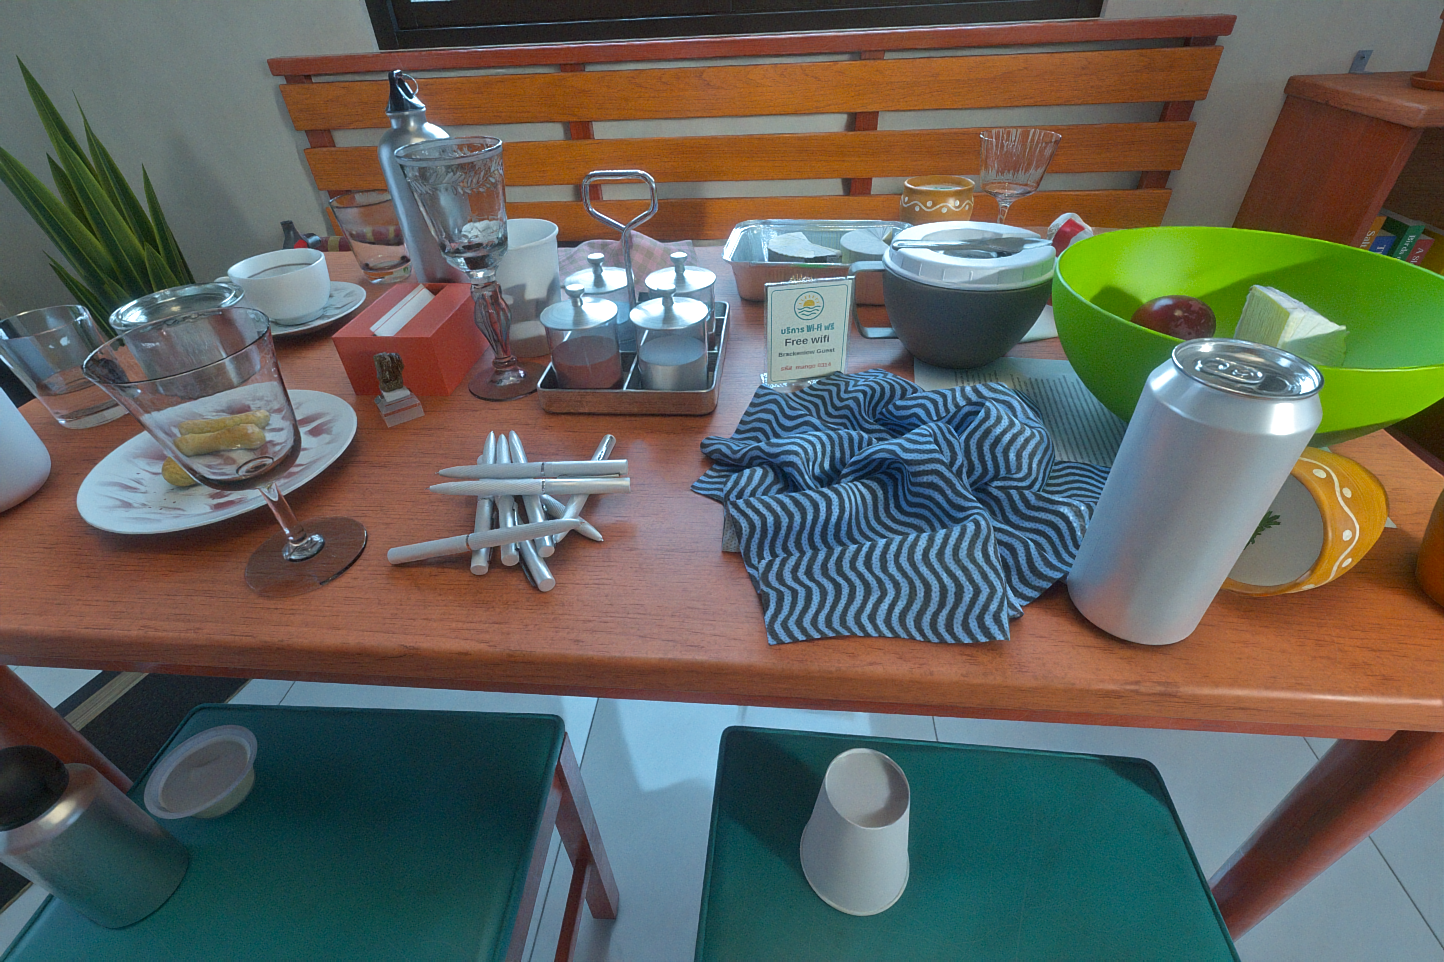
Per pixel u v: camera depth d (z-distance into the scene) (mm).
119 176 1387
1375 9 1164
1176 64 1197
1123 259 565
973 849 567
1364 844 972
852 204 1393
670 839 1022
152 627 409
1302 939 884
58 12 1355
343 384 648
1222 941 507
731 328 709
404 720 690
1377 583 393
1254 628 372
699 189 1450
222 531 479
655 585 418
